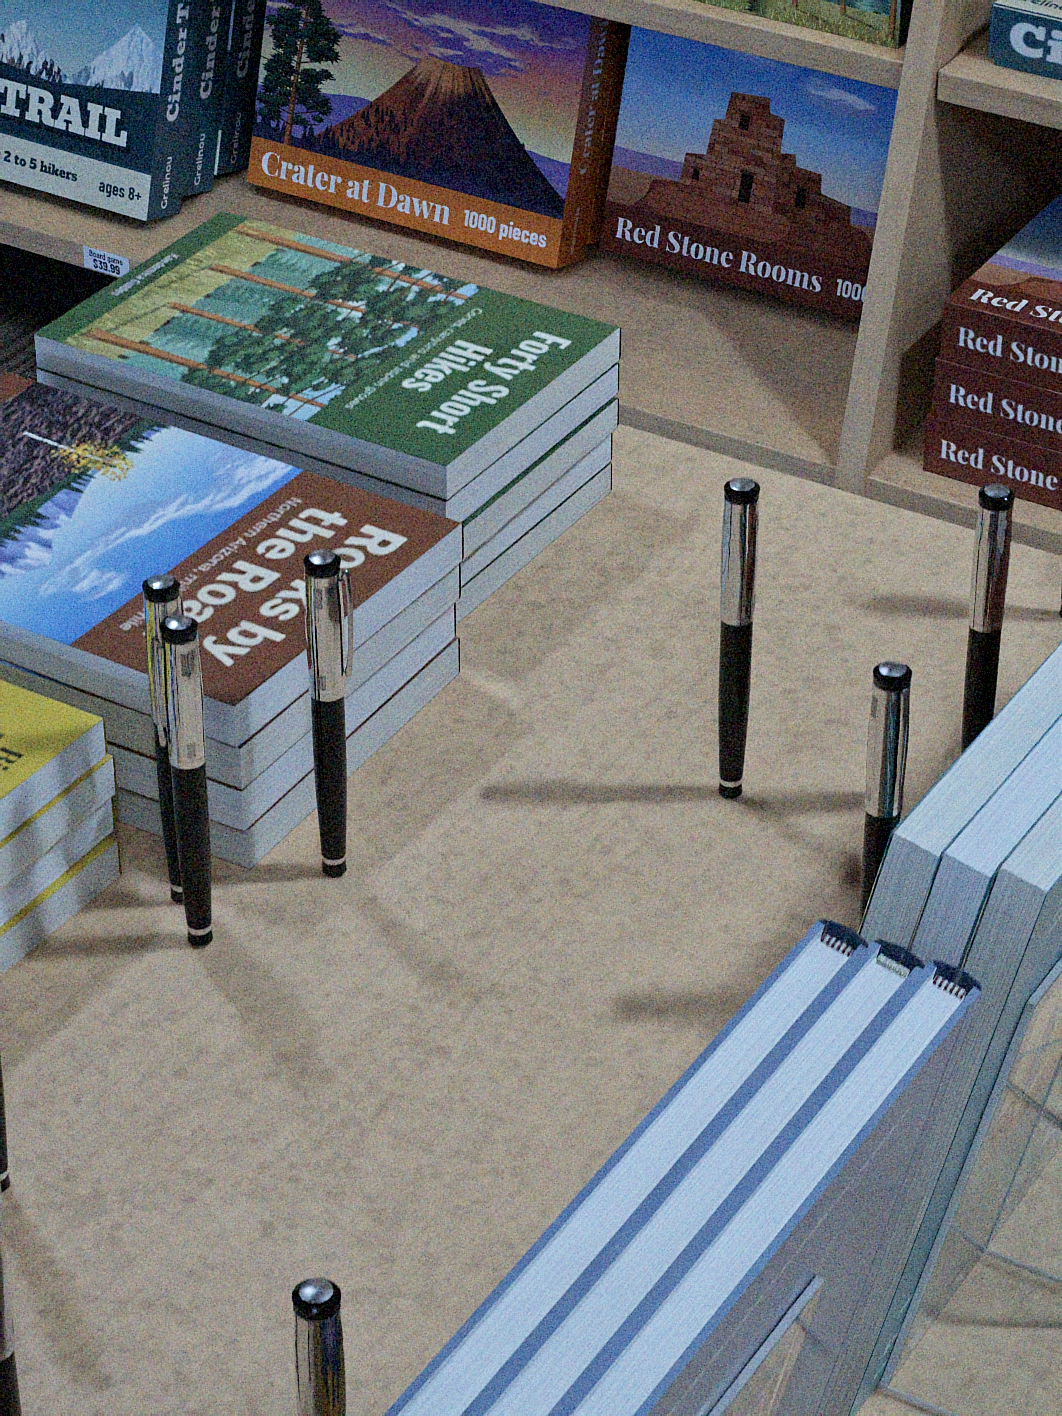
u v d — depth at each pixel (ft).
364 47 10.350
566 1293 2.686
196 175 10.632
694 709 4.586
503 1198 3.823
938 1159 3.271
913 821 3.114
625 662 4.676
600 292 10.196
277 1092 3.966
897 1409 3.568
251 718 4.199
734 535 4.195
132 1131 3.912
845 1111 2.864
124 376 4.817
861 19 9.056
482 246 10.320
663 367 9.833
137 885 4.278
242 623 4.302
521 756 4.500
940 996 2.985
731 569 4.222
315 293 4.967
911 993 2.967
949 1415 3.551
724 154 10.046
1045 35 8.836
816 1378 3.214
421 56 10.262
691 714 4.577
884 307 9.177
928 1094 3.000
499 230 10.278
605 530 4.947
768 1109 2.866
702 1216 2.767
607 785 4.448
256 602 4.342
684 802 4.419
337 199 10.529
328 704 4.138
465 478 4.635
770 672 4.657
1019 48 8.892
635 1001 4.098
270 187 10.638
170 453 4.639
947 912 3.107
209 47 10.491
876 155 9.813
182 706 3.971
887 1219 3.131
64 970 4.144
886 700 3.860
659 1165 2.814
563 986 4.120
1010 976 3.113
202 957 4.164
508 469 4.734
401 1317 3.675
